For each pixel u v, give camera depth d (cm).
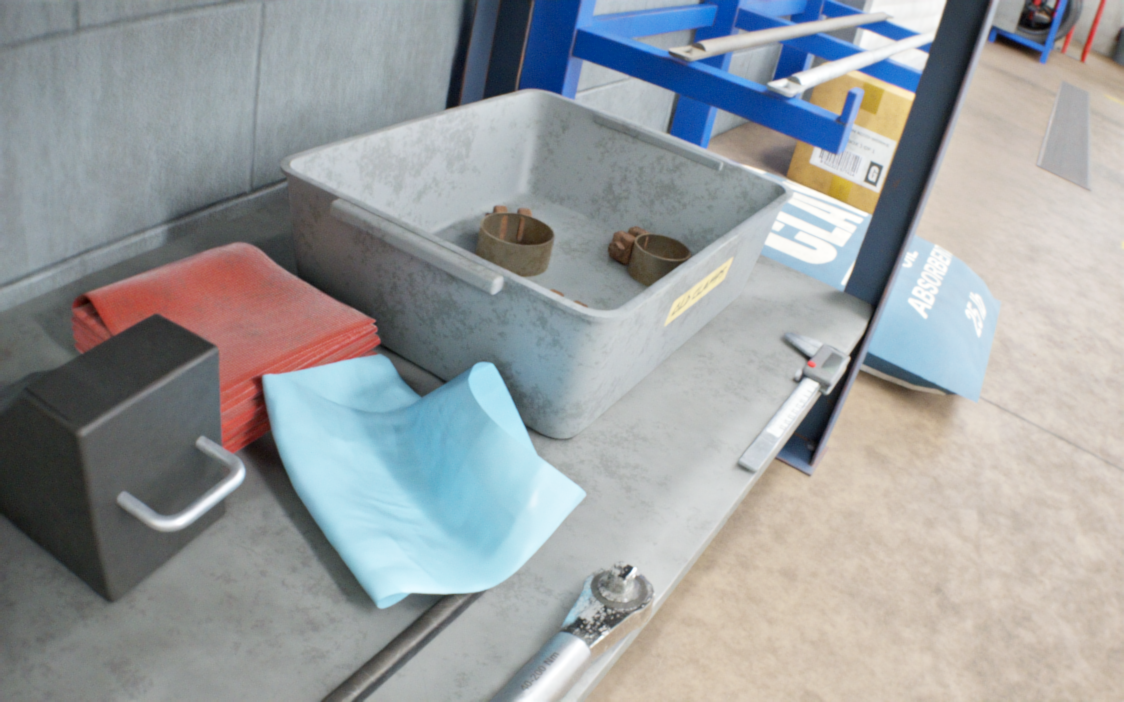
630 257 88.8
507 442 51.9
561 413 63.0
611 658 49.6
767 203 86.3
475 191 91.9
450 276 62.2
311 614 47.7
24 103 60.0
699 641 77.7
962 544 95.7
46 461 40.7
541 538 50.8
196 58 73.3
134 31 66.1
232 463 45.8
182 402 44.3
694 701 71.9
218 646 44.4
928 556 92.9
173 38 70.0
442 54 104.0
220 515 51.6
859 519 96.2
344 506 52.0
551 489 51.2
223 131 80.5
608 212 95.3
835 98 174.1
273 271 67.7
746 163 188.9
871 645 80.6
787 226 129.4
